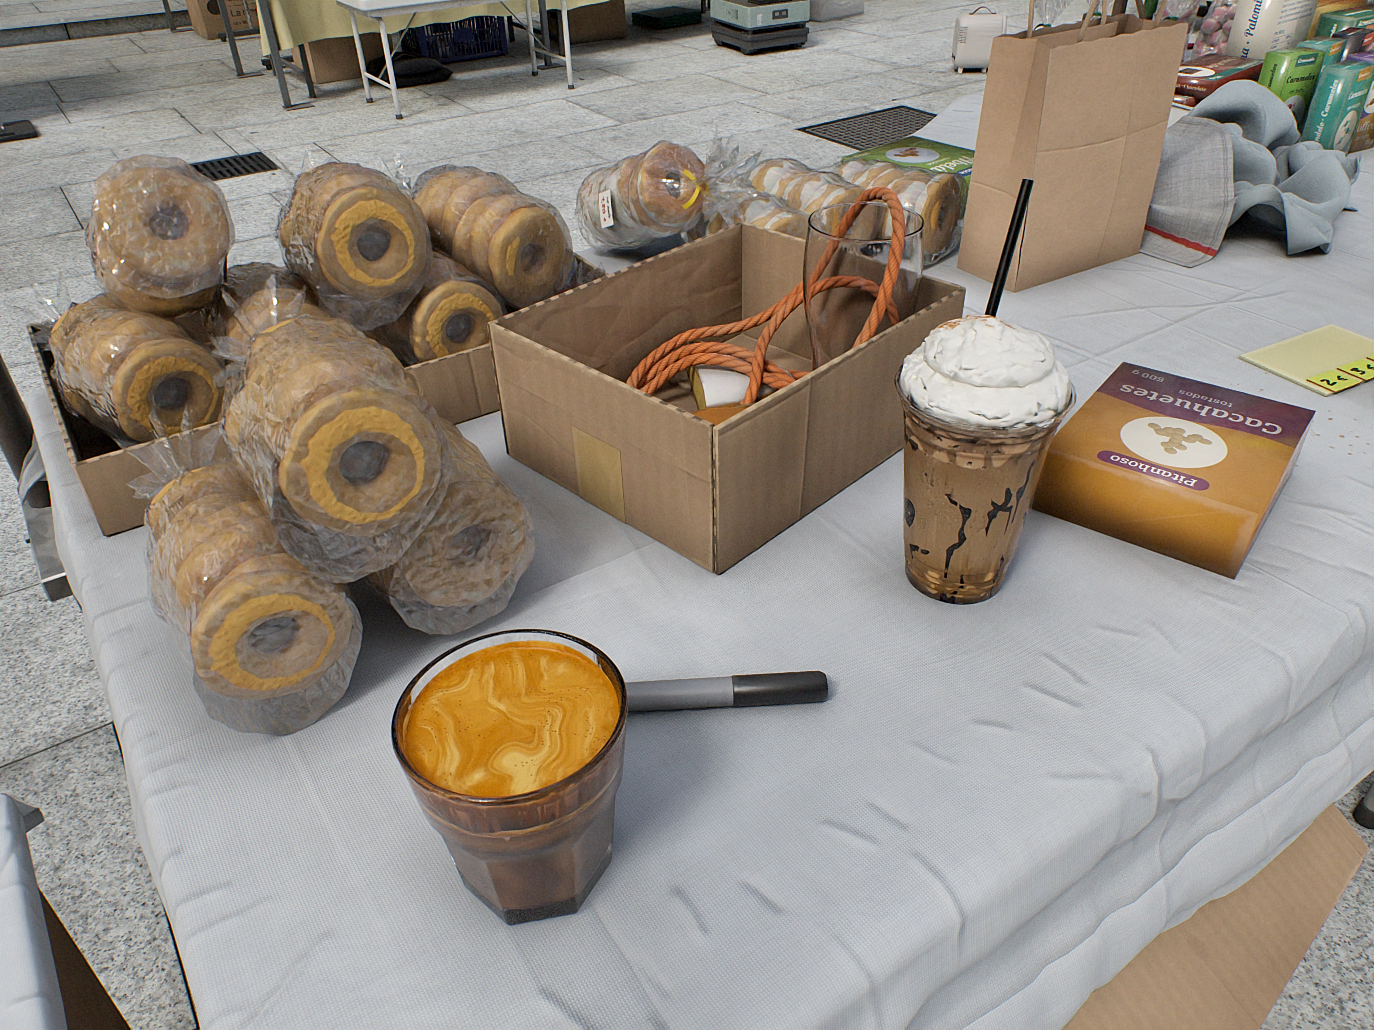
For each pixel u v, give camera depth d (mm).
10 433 923
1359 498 695
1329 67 1228
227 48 6068
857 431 700
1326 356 859
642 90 4952
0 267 3210
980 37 4933
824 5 6243
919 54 5451
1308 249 1062
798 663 577
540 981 426
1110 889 560
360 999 421
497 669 441
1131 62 927
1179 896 588
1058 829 485
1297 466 729
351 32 4876
